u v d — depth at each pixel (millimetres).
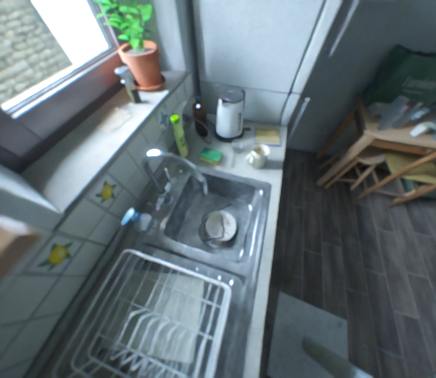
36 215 340
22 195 318
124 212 592
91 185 443
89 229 465
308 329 1126
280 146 849
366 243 1438
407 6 960
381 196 1687
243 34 663
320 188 1754
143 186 664
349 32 1115
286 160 1979
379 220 1549
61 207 393
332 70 1311
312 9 554
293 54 668
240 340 447
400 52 1027
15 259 157
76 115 550
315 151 2018
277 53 681
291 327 1133
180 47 701
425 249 1401
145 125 587
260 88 818
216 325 471
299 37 621
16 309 341
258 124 955
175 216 708
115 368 426
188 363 412
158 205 610
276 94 819
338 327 1128
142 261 567
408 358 1049
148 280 533
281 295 1234
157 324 472
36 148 470
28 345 383
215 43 717
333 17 555
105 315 485
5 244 149
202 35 707
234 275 538
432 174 1284
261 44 672
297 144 2006
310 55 655
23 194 324
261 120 967
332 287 1266
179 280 531
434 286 1256
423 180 1265
